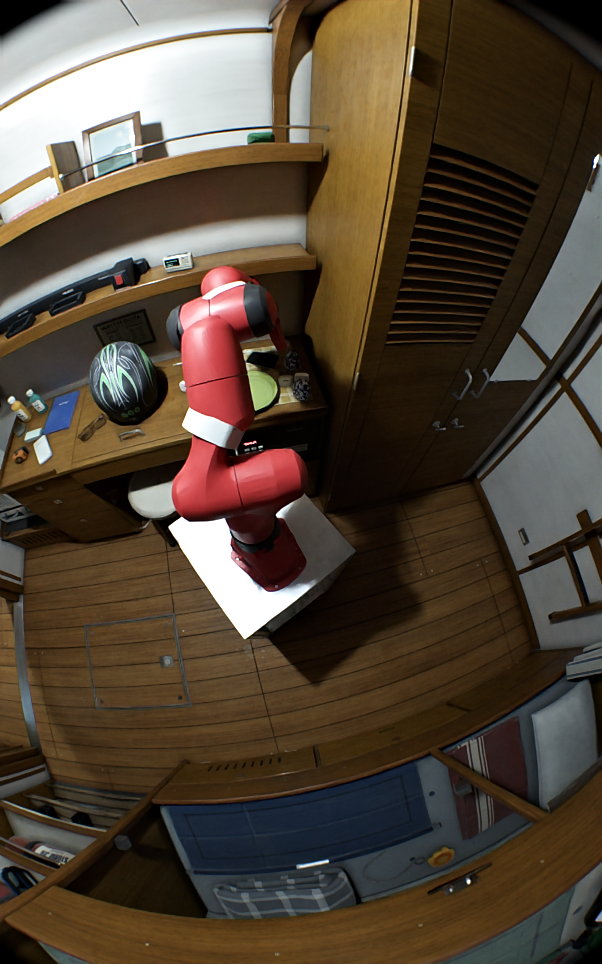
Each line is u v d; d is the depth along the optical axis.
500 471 1.539
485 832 0.602
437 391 0.933
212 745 1.179
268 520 0.622
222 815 0.698
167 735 1.183
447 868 0.544
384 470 1.377
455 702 1.155
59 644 1.335
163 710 1.243
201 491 0.513
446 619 1.471
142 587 1.521
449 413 1.067
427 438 1.203
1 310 0.684
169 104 0.335
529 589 1.400
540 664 1.090
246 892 0.468
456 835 0.619
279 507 0.579
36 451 0.982
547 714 0.765
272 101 0.394
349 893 0.472
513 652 1.365
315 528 0.895
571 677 0.813
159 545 1.627
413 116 0.222
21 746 0.935
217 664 1.369
